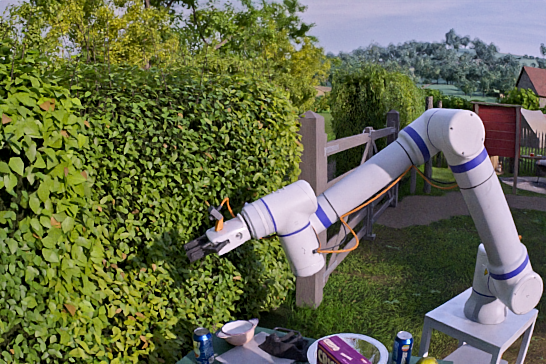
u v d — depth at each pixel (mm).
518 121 5894
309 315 2707
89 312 1270
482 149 1079
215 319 1966
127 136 1483
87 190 1216
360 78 5651
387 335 2368
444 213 5147
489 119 6197
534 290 1149
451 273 3250
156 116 1703
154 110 1718
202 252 1071
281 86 15687
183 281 1967
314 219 1268
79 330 1186
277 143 2141
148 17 8849
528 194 6113
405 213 5219
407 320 2506
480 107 6231
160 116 1716
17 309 1003
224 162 2042
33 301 1081
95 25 8275
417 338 2304
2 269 904
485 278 1344
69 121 1136
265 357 1308
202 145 1807
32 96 1058
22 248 1010
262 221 1096
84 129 1264
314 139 2551
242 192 1996
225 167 2065
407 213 5216
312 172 2603
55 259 1082
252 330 1379
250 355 1321
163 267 1715
